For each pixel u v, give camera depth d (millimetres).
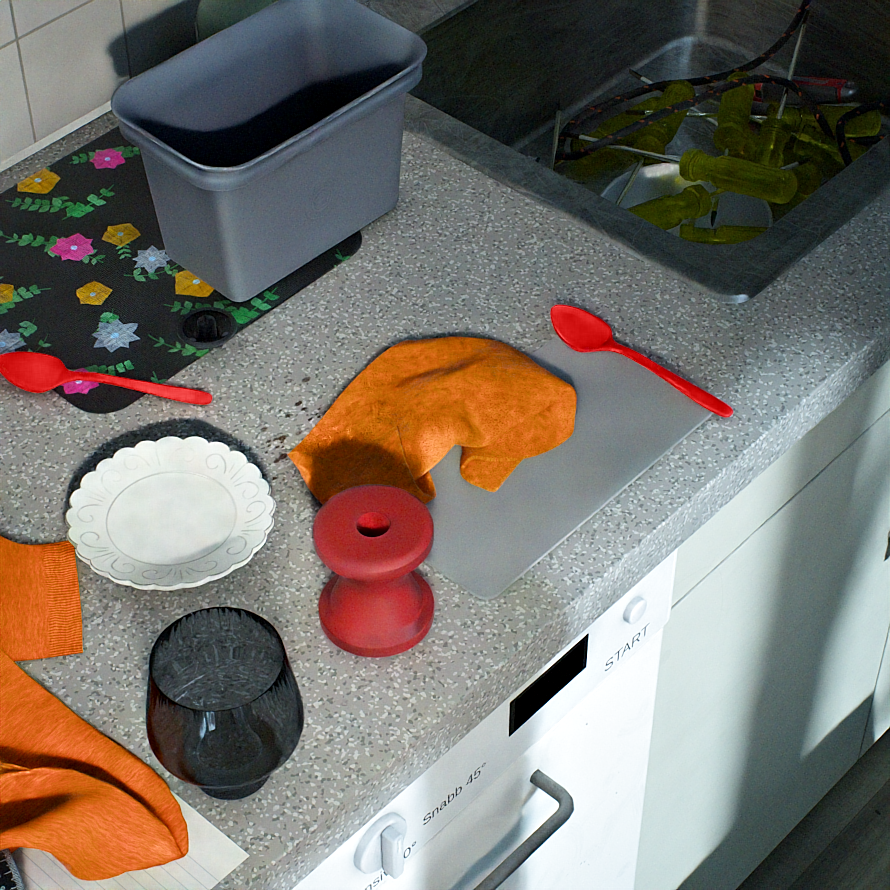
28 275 1460
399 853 1236
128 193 1529
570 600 1238
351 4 1460
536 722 1349
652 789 1639
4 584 1230
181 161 1342
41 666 1202
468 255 1477
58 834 1068
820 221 1498
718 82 1907
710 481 1311
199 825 1120
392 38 1438
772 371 1386
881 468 1682
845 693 1925
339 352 1401
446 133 1580
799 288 1449
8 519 1288
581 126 1879
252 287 1427
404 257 1475
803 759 1926
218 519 1264
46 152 1569
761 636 1659
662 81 1851
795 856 2176
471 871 1402
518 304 1437
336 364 1393
